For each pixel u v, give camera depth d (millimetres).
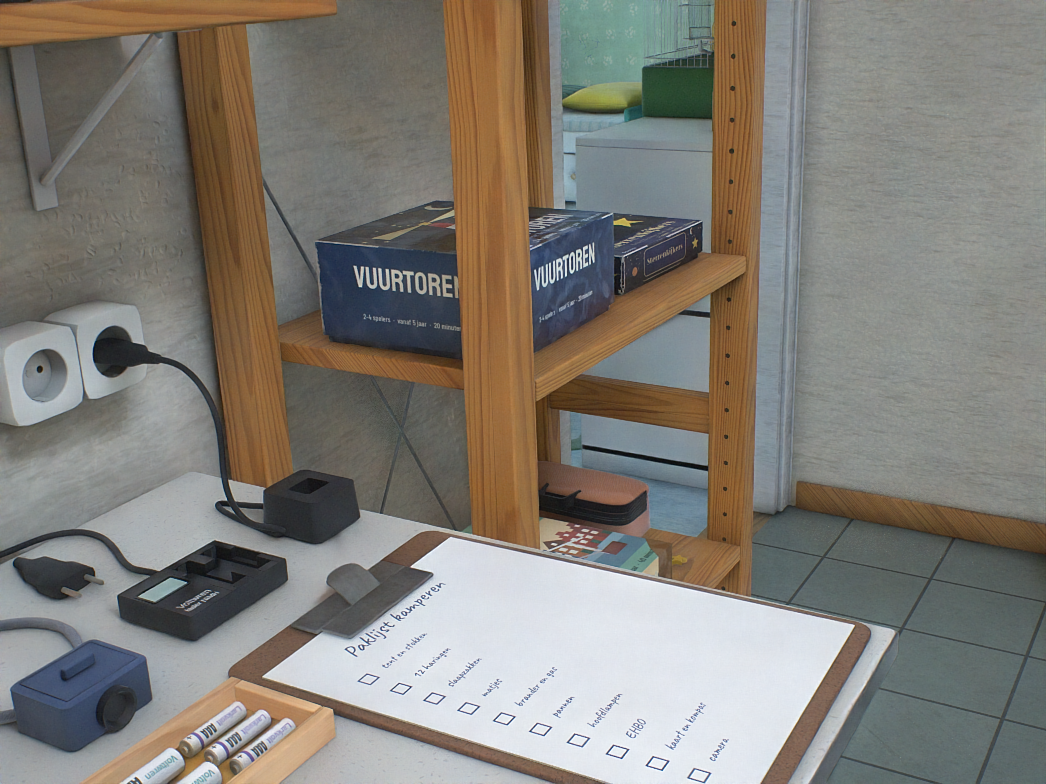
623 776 650
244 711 708
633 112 5585
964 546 2427
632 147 2566
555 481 1475
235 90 1008
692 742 675
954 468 2431
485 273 925
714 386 1416
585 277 1101
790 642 768
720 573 1414
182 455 1098
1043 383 2297
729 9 1276
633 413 1489
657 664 750
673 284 1242
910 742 1843
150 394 1055
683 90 2826
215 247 1055
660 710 705
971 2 2162
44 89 923
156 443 1069
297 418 1226
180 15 737
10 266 919
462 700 721
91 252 981
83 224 971
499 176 894
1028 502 2378
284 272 1180
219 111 1006
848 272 2417
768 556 2418
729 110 1309
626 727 690
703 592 831
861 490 2542
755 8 1264
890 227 2350
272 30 1121
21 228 923
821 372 2508
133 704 720
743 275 1357
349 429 1301
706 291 1260
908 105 2267
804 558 2404
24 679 713
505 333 932
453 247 1022
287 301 1190
